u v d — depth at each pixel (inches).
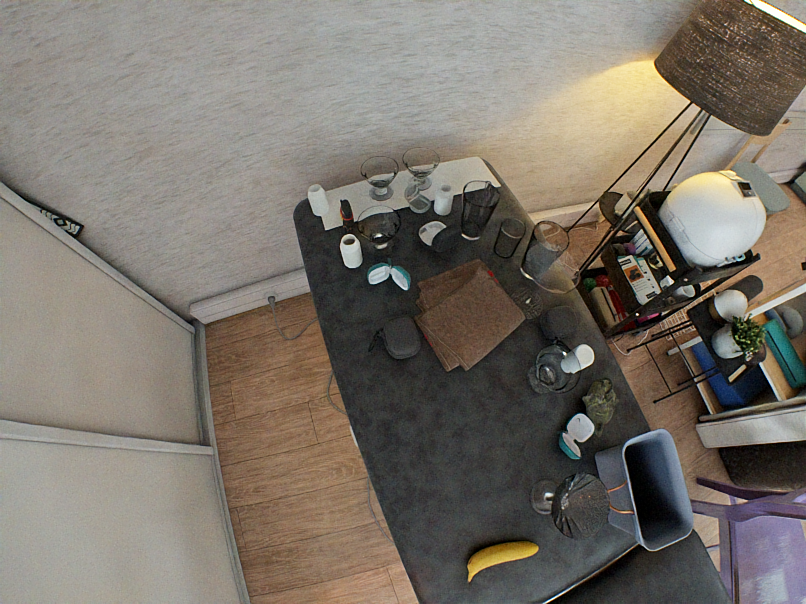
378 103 33.63
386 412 26.05
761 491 34.05
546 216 64.54
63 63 17.44
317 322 60.17
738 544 27.77
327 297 30.61
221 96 26.38
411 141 40.33
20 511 16.16
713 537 42.36
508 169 50.65
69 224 29.61
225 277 52.11
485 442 25.00
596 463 23.78
